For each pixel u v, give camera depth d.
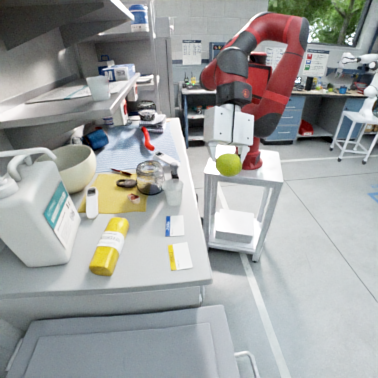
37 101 0.691
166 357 0.452
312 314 1.193
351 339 1.063
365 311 1.182
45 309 0.520
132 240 0.600
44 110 0.591
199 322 0.530
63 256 0.502
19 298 0.472
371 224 1.799
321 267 1.468
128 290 0.490
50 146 0.901
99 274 0.495
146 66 1.708
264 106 0.824
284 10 5.456
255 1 2.426
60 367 0.428
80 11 0.600
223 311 0.555
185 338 0.488
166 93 1.876
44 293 0.465
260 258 1.566
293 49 0.702
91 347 0.464
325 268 1.458
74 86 0.909
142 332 0.499
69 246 0.539
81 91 0.795
